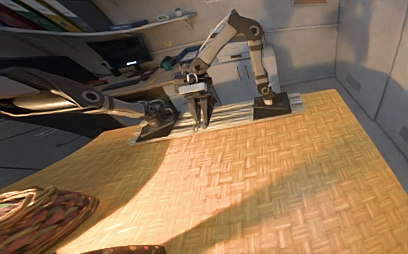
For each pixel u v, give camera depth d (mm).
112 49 1306
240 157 586
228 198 461
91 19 1143
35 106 307
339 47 2343
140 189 452
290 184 504
